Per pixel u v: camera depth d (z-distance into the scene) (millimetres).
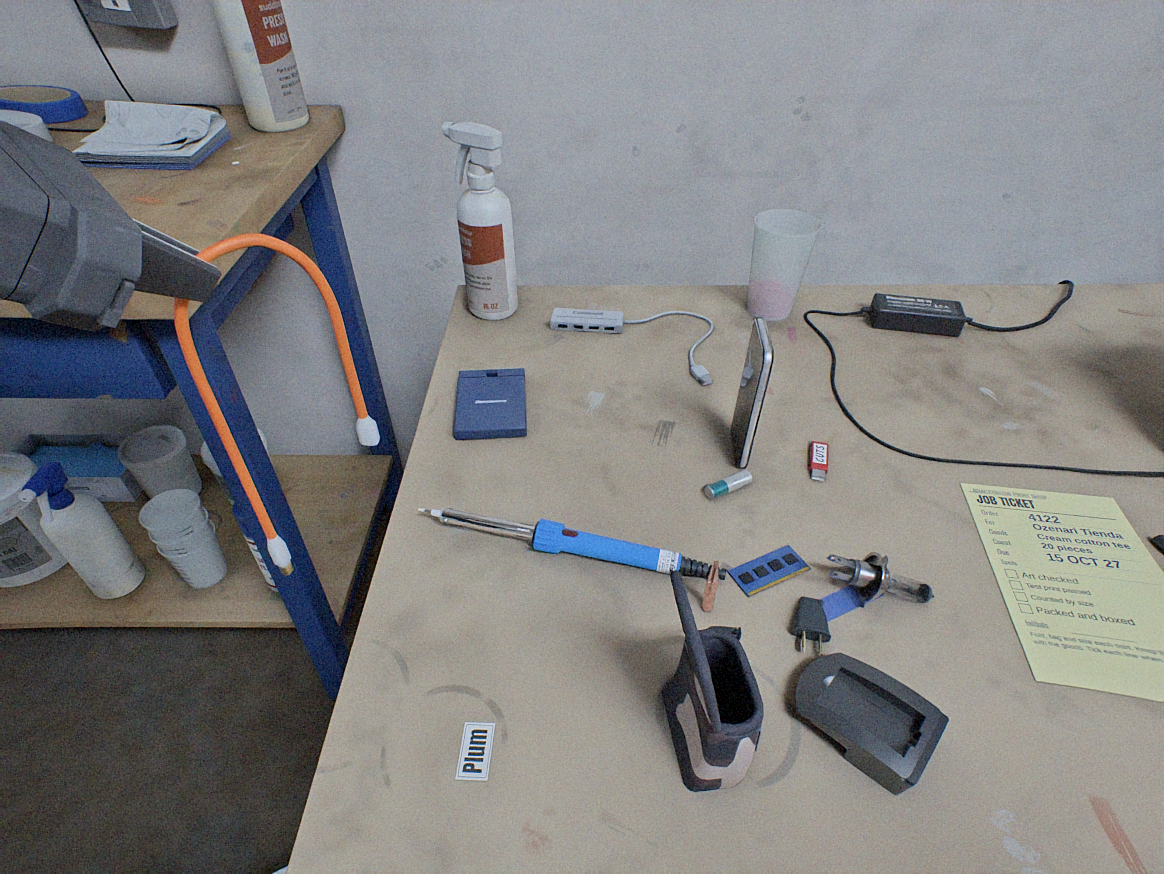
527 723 500
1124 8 1039
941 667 535
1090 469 694
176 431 1366
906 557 616
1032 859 438
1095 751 488
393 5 1025
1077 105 1115
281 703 1289
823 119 1127
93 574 1175
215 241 739
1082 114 1124
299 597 1067
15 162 297
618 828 448
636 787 467
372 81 1094
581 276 1316
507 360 850
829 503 666
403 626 562
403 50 1065
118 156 889
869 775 471
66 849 1120
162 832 1127
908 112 1119
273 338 1419
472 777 471
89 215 288
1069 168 1178
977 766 478
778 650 545
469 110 1122
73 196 293
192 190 844
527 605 576
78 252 284
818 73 1082
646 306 949
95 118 1047
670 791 465
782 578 595
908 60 1069
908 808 458
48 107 1008
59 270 289
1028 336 887
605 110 1120
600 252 1283
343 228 1258
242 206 807
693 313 927
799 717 504
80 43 1071
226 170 894
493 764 479
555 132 1143
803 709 488
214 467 1303
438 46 1061
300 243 1279
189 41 1061
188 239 741
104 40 1066
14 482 1183
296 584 1045
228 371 821
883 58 1067
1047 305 945
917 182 1194
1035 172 1182
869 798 462
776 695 517
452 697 516
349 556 1298
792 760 481
